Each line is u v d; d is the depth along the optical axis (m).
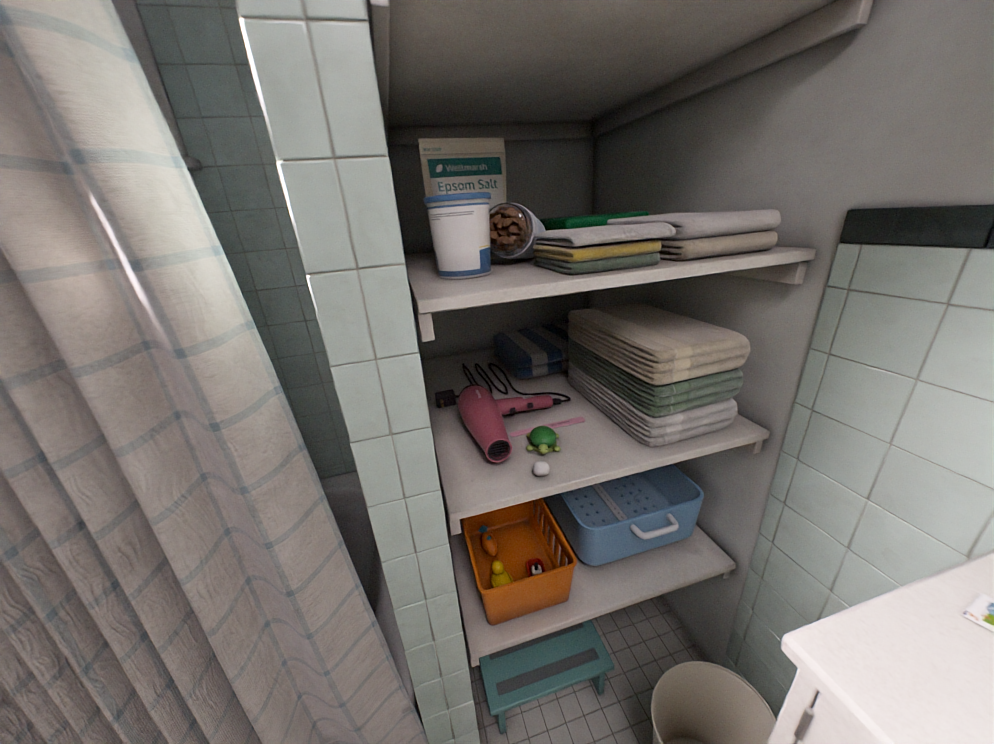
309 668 0.568
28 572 0.380
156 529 0.396
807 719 0.355
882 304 0.523
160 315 0.349
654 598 1.200
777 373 0.696
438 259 0.588
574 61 0.639
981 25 0.405
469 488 0.636
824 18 0.519
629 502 1.011
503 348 1.102
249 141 0.930
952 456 0.479
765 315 0.700
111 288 0.369
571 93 0.816
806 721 0.356
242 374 0.415
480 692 1.000
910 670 0.321
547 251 0.591
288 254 1.039
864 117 0.513
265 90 0.324
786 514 0.719
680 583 0.827
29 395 0.334
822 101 0.557
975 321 0.441
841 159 0.546
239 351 0.415
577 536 0.853
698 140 0.781
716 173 0.752
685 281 0.880
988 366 0.436
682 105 0.806
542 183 1.157
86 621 0.429
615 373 0.753
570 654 0.955
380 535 0.525
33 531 0.389
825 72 0.548
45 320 0.316
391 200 0.380
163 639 0.438
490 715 0.860
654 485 1.059
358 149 0.357
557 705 0.961
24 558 0.378
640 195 0.985
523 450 0.725
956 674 0.316
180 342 0.362
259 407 0.435
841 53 0.526
